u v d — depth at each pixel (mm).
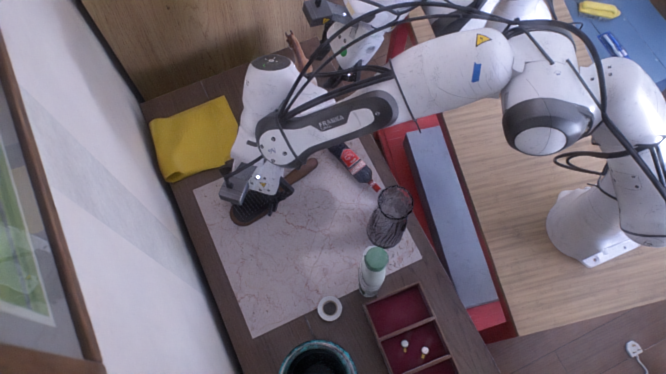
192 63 1400
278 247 1157
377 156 1237
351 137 830
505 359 2025
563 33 787
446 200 1976
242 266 1141
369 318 1037
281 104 907
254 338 1094
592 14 1983
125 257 641
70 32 914
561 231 1199
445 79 759
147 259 750
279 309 1112
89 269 499
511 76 767
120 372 464
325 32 1127
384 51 2490
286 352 1085
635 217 883
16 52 566
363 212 1187
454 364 1012
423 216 2059
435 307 1121
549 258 1224
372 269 948
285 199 1195
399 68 793
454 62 748
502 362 2022
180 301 851
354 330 1102
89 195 604
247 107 964
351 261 1149
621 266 1220
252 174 1010
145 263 728
